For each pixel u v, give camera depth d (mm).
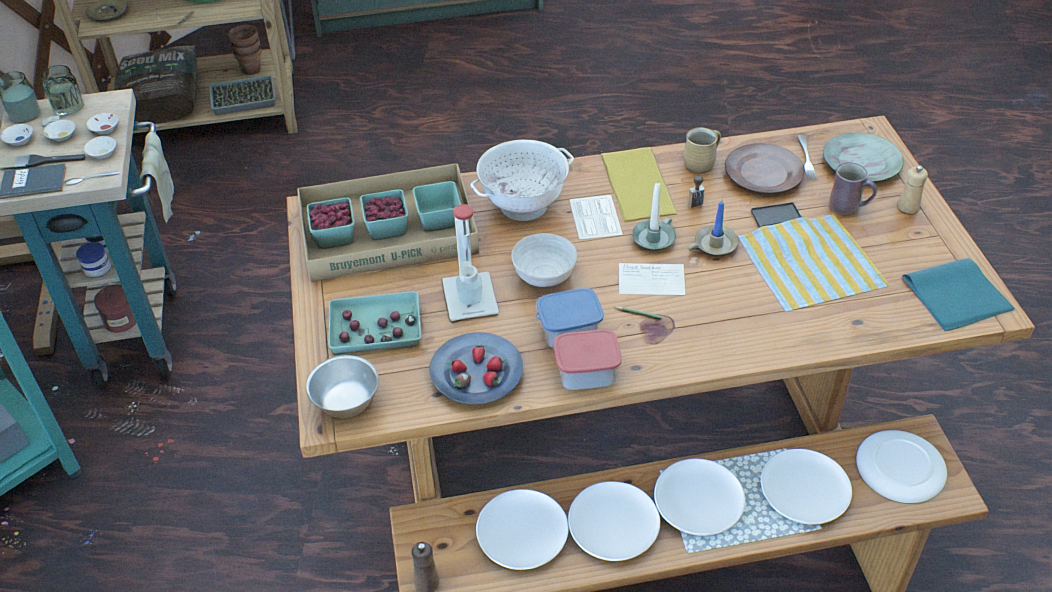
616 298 2526
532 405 2308
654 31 4703
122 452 3174
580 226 2701
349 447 2274
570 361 2299
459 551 2405
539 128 4232
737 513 2441
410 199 2784
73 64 4379
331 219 2627
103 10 3907
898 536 2596
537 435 3186
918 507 2461
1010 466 3075
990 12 4755
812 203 2747
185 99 4067
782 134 2950
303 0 4945
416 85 4454
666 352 2405
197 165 4113
